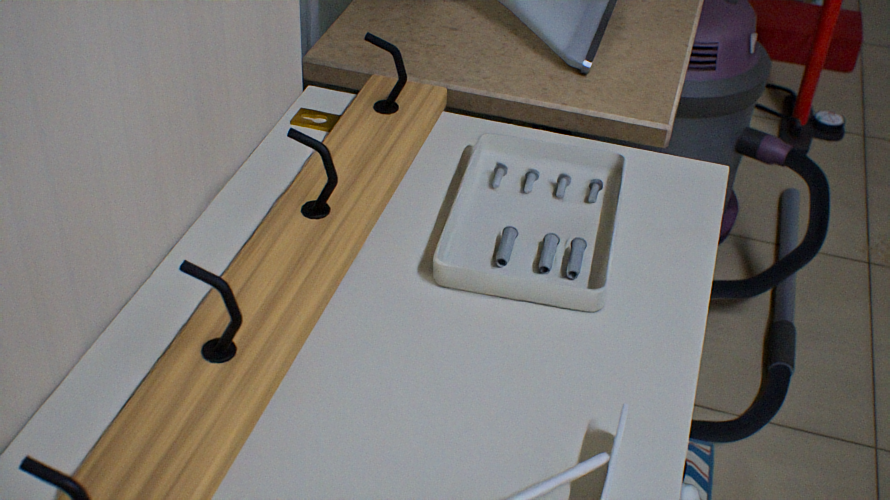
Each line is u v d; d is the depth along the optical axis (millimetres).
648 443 531
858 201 2152
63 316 541
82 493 413
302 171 674
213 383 523
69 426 522
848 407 1688
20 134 474
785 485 1555
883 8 2904
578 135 1866
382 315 597
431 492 500
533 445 526
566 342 587
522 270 632
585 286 623
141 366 557
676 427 541
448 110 1589
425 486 503
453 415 540
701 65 1681
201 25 620
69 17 491
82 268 549
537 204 687
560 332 593
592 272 634
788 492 1545
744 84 1705
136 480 473
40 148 491
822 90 2516
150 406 509
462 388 555
